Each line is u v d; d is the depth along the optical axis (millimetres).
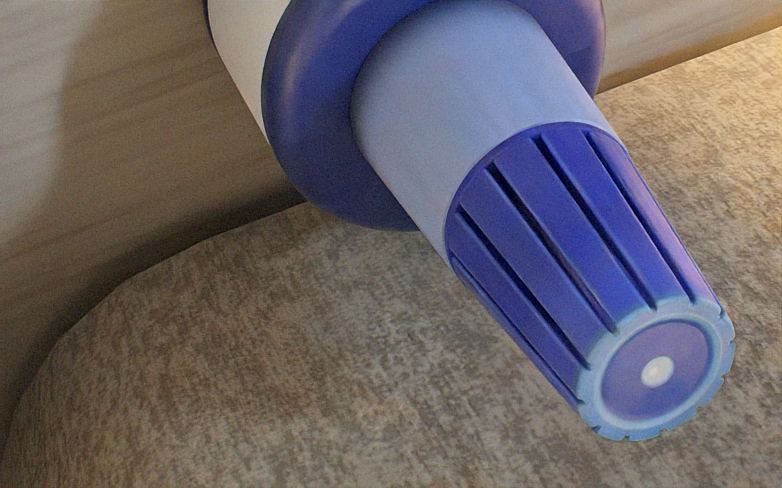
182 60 221
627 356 157
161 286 220
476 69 180
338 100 191
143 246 232
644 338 156
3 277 226
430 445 188
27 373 235
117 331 217
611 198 165
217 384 202
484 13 188
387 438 189
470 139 174
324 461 188
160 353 210
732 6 251
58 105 217
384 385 196
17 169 219
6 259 225
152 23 216
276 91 190
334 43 187
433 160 176
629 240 160
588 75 203
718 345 160
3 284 227
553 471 183
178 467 193
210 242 225
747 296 199
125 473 197
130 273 234
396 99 183
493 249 168
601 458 183
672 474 180
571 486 181
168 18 217
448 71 181
